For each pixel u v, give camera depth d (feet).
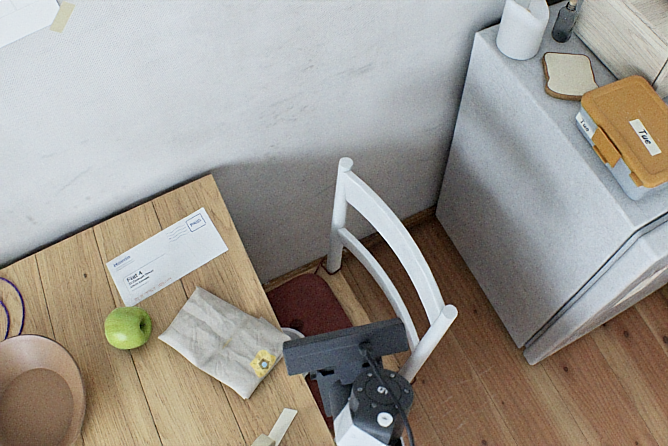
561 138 3.243
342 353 1.803
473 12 3.568
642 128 2.927
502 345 5.451
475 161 4.524
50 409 3.012
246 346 3.064
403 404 1.601
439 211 5.842
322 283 4.203
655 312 5.462
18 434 2.952
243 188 4.130
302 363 1.801
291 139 3.890
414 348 3.370
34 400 3.040
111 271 3.411
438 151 5.010
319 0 2.933
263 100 3.422
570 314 4.025
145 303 3.305
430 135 4.703
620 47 3.225
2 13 2.147
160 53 2.759
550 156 3.443
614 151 2.901
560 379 5.248
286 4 2.859
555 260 3.930
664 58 2.921
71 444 2.743
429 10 3.374
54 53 2.453
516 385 5.261
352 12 3.115
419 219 6.044
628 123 2.949
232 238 3.463
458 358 5.428
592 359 5.307
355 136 4.214
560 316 4.228
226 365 3.021
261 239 4.914
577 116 3.176
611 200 3.022
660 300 5.515
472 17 3.608
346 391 1.913
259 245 4.990
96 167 3.230
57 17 2.296
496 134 3.996
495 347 5.448
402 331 1.805
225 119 3.411
